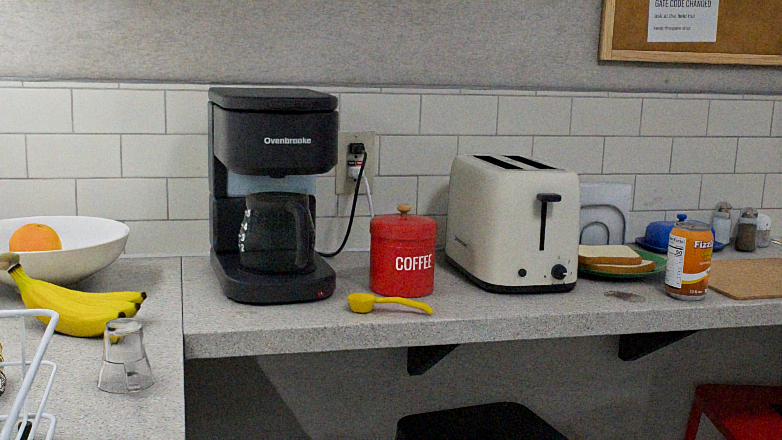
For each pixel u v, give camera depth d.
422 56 1.527
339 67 1.495
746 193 1.743
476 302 1.268
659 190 1.692
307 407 1.613
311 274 1.259
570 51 1.594
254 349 1.124
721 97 1.683
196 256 1.486
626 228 1.625
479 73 1.559
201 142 1.456
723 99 1.685
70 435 0.804
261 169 1.179
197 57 1.433
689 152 1.691
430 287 1.299
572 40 1.590
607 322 1.247
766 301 1.319
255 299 1.210
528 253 1.296
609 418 1.784
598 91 1.615
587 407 1.765
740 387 1.671
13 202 1.402
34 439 0.794
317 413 1.620
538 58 1.581
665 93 1.651
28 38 1.364
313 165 1.198
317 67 1.485
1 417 0.785
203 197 1.476
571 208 1.304
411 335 1.175
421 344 1.182
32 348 1.025
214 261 1.350
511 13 1.551
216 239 1.358
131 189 1.444
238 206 1.357
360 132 1.515
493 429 1.454
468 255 1.375
